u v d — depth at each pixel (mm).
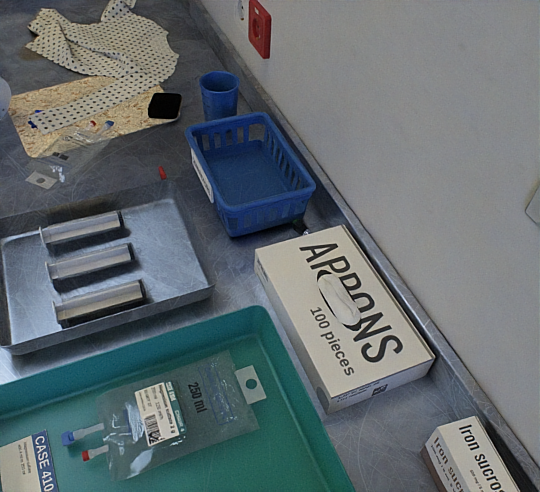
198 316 754
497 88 491
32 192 912
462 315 635
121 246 835
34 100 1092
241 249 843
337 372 648
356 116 748
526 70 455
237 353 713
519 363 561
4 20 1325
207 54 1253
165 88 1148
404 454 633
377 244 789
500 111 495
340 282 736
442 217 622
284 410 661
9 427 633
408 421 661
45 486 588
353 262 769
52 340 697
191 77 1182
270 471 611
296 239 795
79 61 1204
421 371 685
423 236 669
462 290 622
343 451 632
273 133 945
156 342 671
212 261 824
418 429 655
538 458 572
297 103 930
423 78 588
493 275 564
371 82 689
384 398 681
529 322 531
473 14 495
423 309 708
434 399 682
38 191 914
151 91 1133
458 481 556
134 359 673
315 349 668
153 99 1092
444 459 577
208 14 1263
